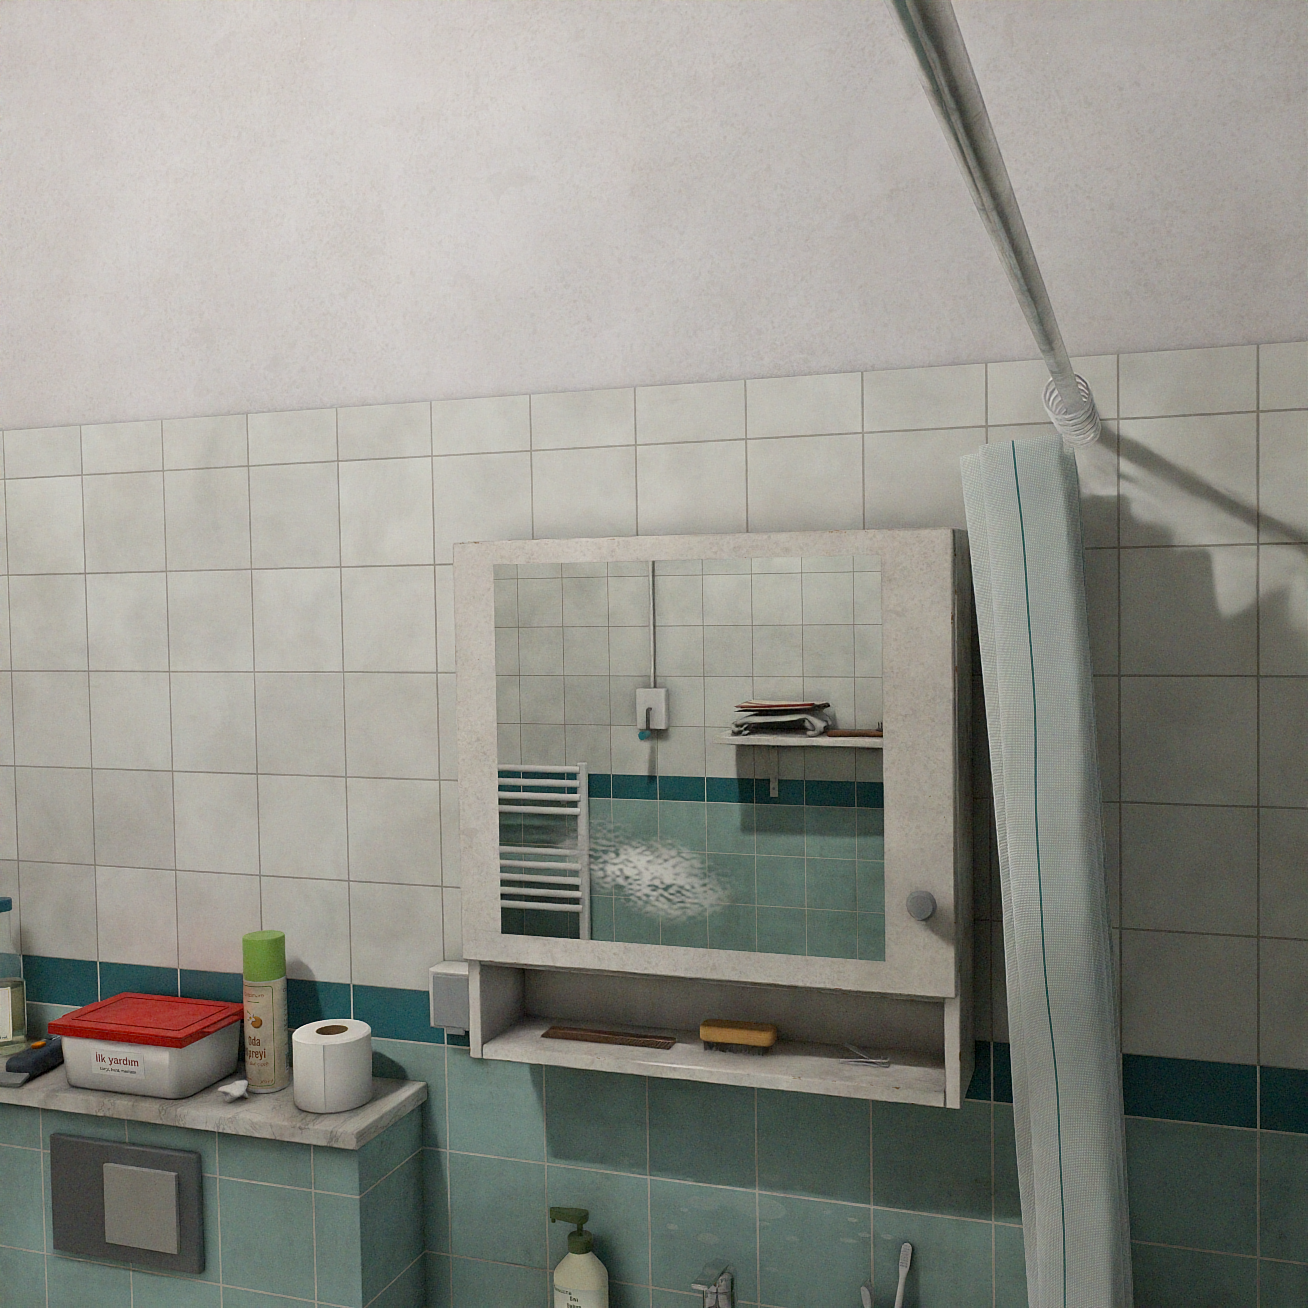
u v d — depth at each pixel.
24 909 2.194
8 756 2.192
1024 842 1.314
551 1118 1.904
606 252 1.833
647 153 1.808
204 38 2.025
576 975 1.872
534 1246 1.920
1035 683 1.307
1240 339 1.583
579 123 1.837
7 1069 1.993
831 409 1.734
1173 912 1.625
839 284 1.732
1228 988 1.608
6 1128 2.005
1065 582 1.300
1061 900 1.302
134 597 2.098
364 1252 1.824
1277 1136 1.598
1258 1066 1.601
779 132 1.749
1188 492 1.600
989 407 1.670
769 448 1.762
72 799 2.153
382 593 1.957
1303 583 1.564
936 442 1.693
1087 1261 1.304
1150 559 1.617
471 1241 1.953
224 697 2.052
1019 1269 1.702
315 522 1.988
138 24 2.062
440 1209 1.967
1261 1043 1.599
